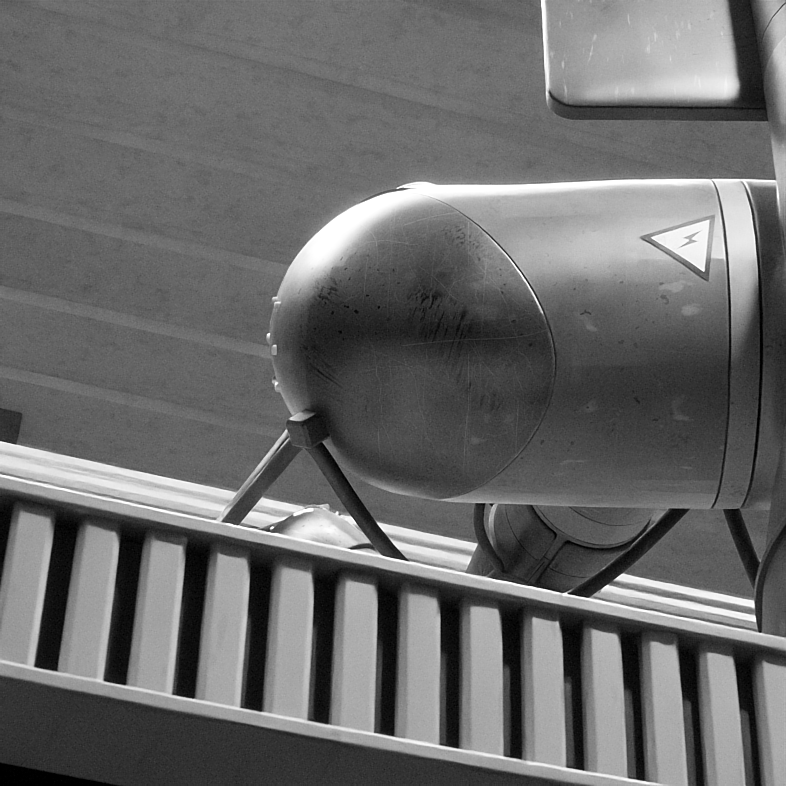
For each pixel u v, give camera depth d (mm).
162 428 4114
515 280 774
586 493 809
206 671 366
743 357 770
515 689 388
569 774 375
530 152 3517
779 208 791
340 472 808
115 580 375
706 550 4395
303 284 807
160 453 4176
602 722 386
